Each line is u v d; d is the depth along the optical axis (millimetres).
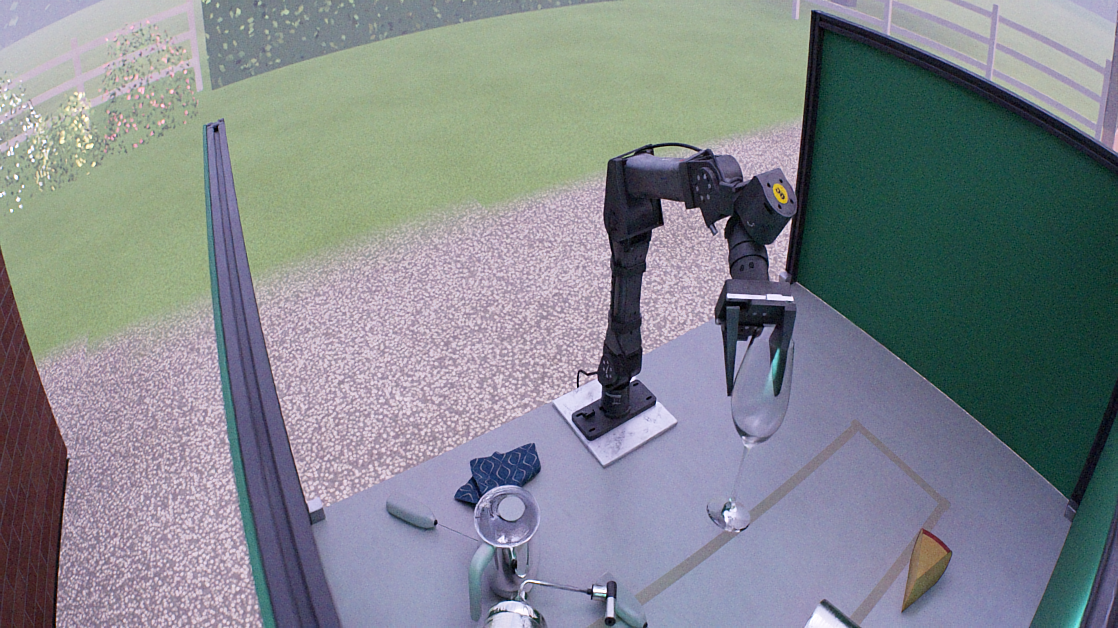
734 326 816
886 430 1269
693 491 1184
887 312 1470
